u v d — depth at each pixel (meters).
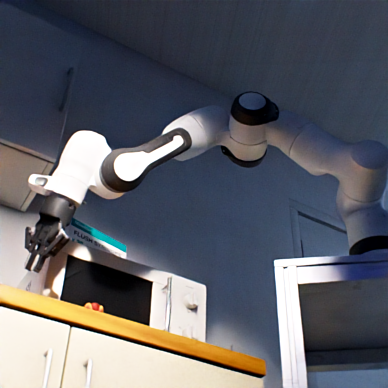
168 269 2.238
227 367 1.422
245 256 2.489
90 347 1.263
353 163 1.399
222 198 2.610
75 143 1.437
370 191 1.426
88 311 1.295
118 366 1.273
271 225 2.682
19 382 1.148
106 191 1.434
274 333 2.340
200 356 1.384
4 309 1.211
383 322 1.304
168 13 2.700
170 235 2.335
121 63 2.752
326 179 3.108
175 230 2.364
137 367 1.295
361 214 1.375
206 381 1.367
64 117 1.948
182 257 2.306
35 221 2.050
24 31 2.070
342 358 1.393
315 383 2.314
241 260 2.464
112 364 1.268
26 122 1.854
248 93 1.551
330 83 2.985
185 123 1.540
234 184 2.703
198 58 2.886
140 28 2.764
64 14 2.718
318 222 2.904
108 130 2.472
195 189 2.552
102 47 2.744
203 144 1.562
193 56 2.878
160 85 2.814
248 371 1.437
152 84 2.787
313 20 2.710
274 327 2.357
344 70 2.921
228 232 2.514
